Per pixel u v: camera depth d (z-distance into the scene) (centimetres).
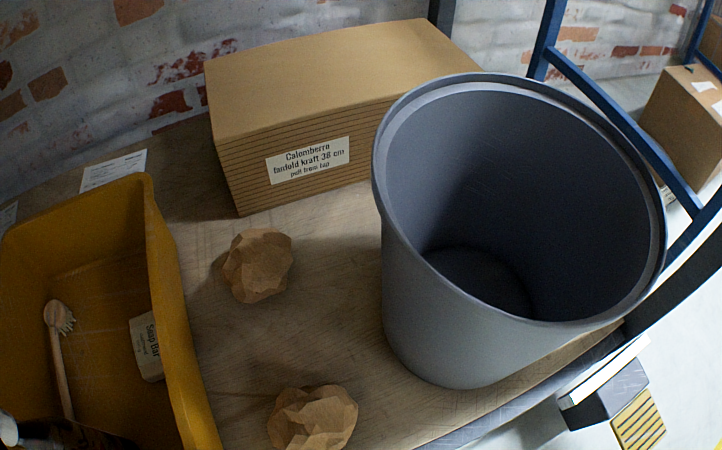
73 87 55.6
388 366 42.8
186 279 48.5
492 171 41.6
